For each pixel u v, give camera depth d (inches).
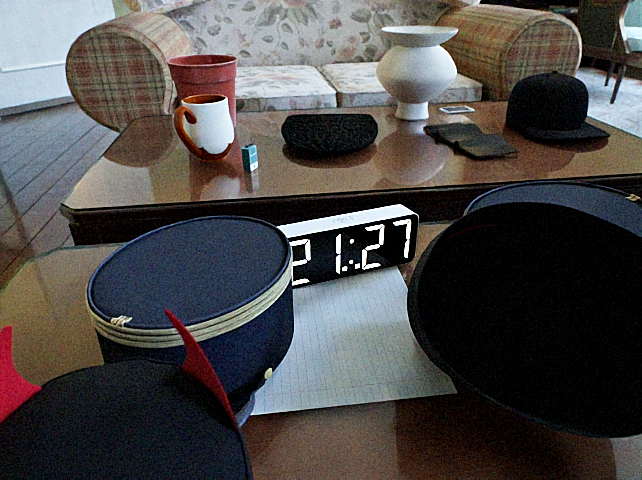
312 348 17.83
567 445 14.30
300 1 77.36
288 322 17.13
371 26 80.31
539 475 13.46
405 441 14.49
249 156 33.70
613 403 14.39
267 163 36.45
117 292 14.66
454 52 71.62
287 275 16.15
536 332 16.18
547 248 16.38
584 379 15.22
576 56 60.50
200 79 39.49
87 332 19.16
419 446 14.33
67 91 127.97
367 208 32.17
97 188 32.45
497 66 60.17
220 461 9.32
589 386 15.07
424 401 15.85
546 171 34.29
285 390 16.03
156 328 12.97
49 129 107.10
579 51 60.27
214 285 15.09
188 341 9.98
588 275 15.89
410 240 22.30
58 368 17.40
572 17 160.55
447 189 31.74
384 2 80.10
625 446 14.25
